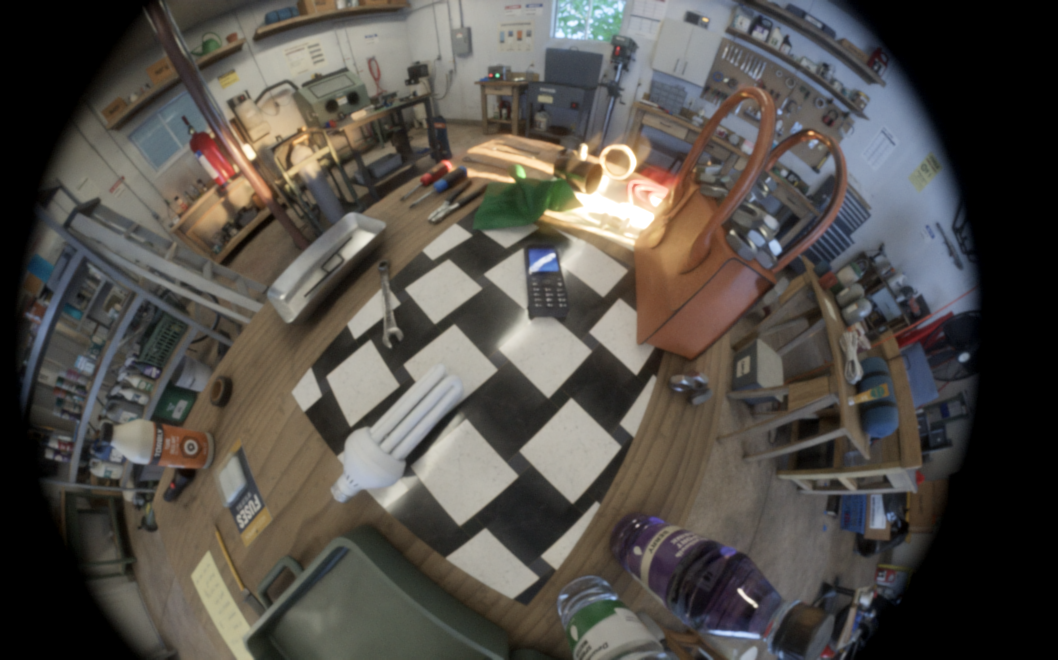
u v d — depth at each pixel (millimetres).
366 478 158
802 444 492
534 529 185
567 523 186
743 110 965
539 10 1152
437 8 1367
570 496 199
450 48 1974
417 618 128
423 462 218
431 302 310
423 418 205
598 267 336
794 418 498
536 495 201
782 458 762
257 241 1911
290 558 126
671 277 214
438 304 308
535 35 1478
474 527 187
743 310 166
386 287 319
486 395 252
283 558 122
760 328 932
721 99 1038
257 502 172
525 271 321
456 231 379
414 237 378
